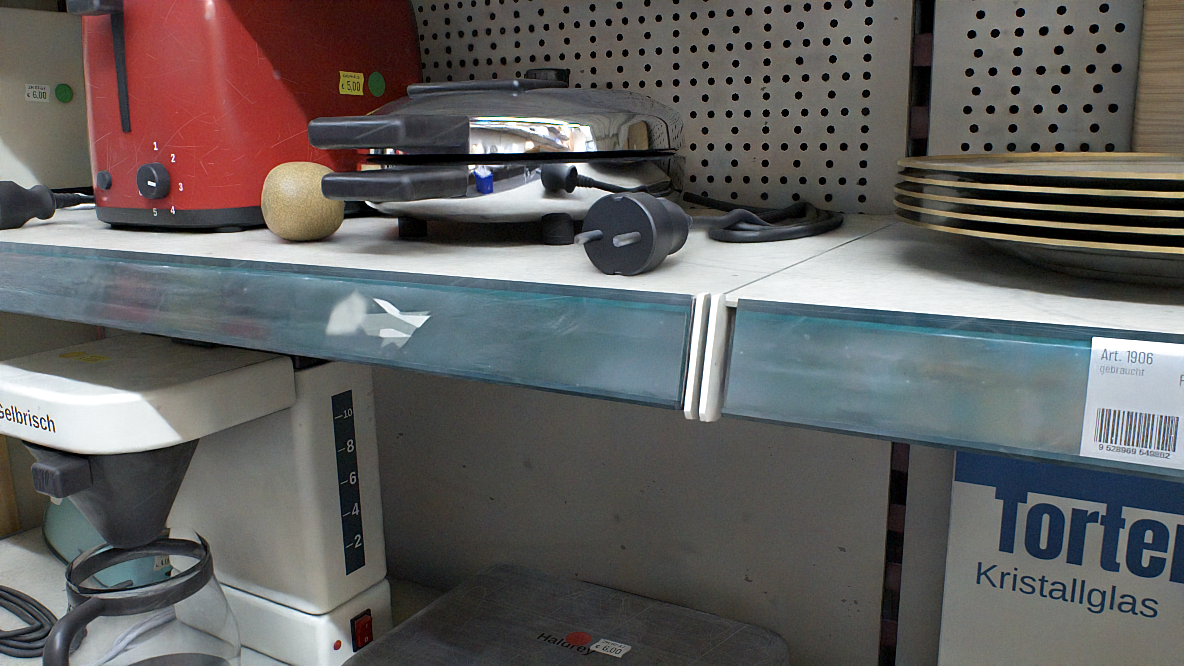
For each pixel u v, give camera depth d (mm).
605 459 842
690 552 817
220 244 560
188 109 599
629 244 408
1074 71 599
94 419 580
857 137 677
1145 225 345
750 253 479
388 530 1000
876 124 668
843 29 666
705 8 714
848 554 744
